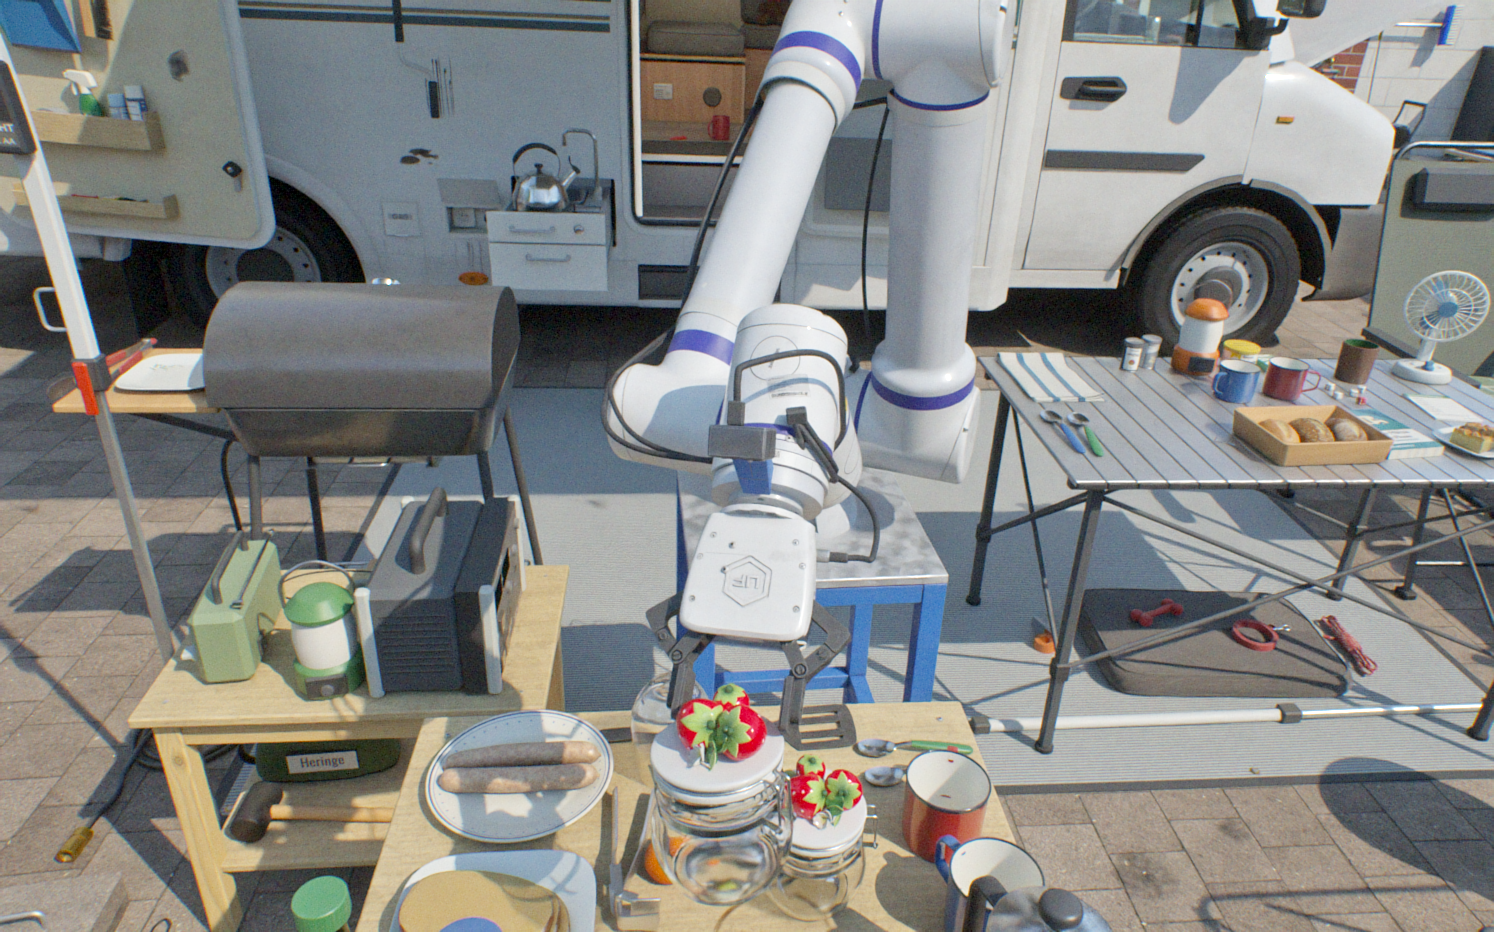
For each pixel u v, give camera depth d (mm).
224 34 3221
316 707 1573
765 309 853
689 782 706
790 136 1115
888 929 973
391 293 1937
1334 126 4174
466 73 3644
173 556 2845
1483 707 2372
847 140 3673
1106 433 2136
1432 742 2377
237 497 3159
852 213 3890
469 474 3357
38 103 3422
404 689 1590
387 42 3574
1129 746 2315
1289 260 4422
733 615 767
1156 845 2060
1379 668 2626
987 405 4101
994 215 4061
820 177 3833
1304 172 4247
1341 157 4241
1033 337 4911
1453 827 2144
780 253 1078
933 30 1152
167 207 3455
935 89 1194
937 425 1508
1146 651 2530
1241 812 2153
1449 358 3221
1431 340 2488
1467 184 3053
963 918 928
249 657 1598
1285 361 2392
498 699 1607
